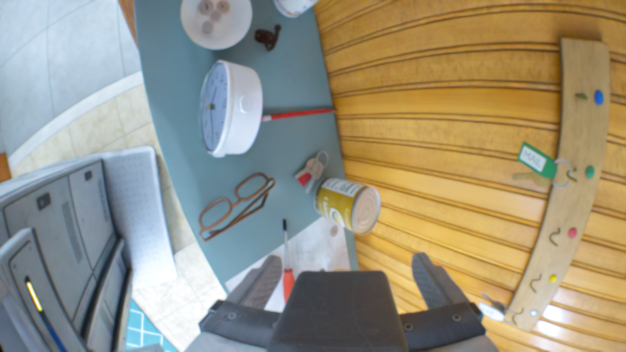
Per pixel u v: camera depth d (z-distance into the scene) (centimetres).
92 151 57.4
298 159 36.6
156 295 82.6
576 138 9.4
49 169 26.0
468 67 19.6
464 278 28.9
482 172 22.5
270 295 13.3
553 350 11.9
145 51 18.5
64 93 41.9
